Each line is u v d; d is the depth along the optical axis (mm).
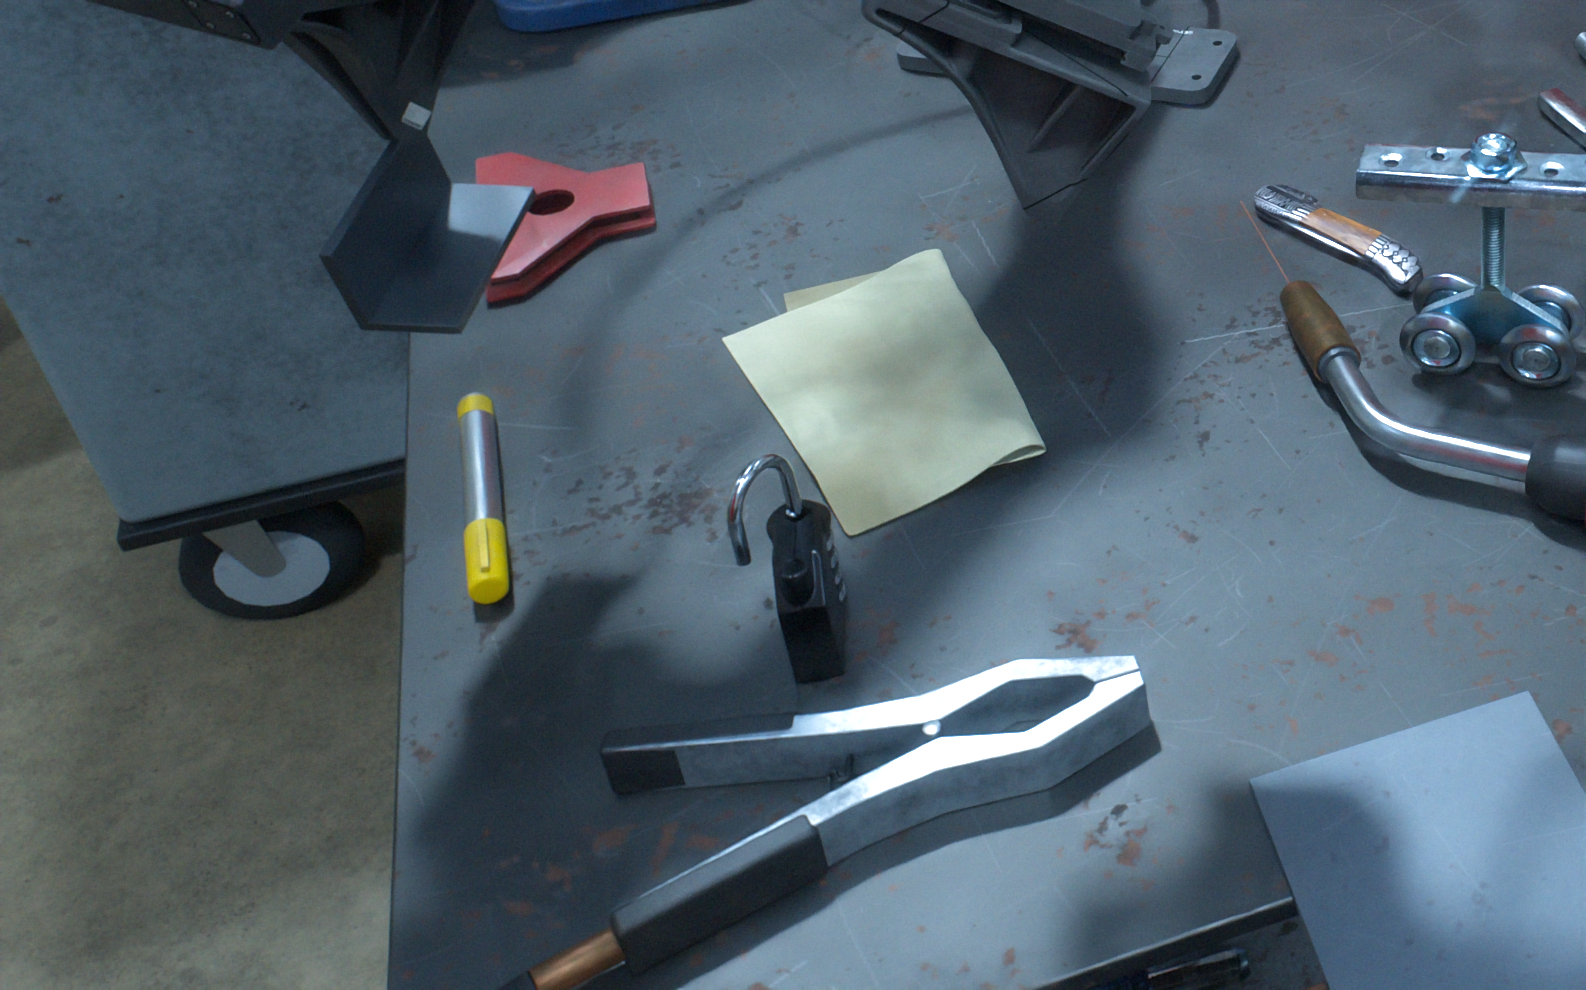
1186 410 1008
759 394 1020
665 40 1301
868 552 933
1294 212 1123
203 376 1831
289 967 1739
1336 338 1009
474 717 861
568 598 914
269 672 1997
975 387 1005
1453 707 855
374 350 1876
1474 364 1034
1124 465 977
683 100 1244
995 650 884
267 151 1744
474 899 790
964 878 792
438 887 795
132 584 2095
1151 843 803
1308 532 939
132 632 2043
